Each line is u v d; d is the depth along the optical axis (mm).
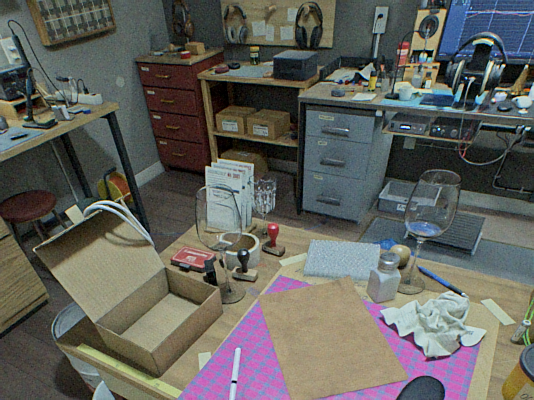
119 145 2195
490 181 2477
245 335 735
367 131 2098
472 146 2395
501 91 1940
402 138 2564
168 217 2784
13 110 1911
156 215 2816
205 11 2642
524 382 554
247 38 2596
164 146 3108
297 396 630
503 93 1832
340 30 2329
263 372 671
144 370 695
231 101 2930
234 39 2593
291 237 956
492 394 613
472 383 629
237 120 2702
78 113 1964
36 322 2101
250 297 812
